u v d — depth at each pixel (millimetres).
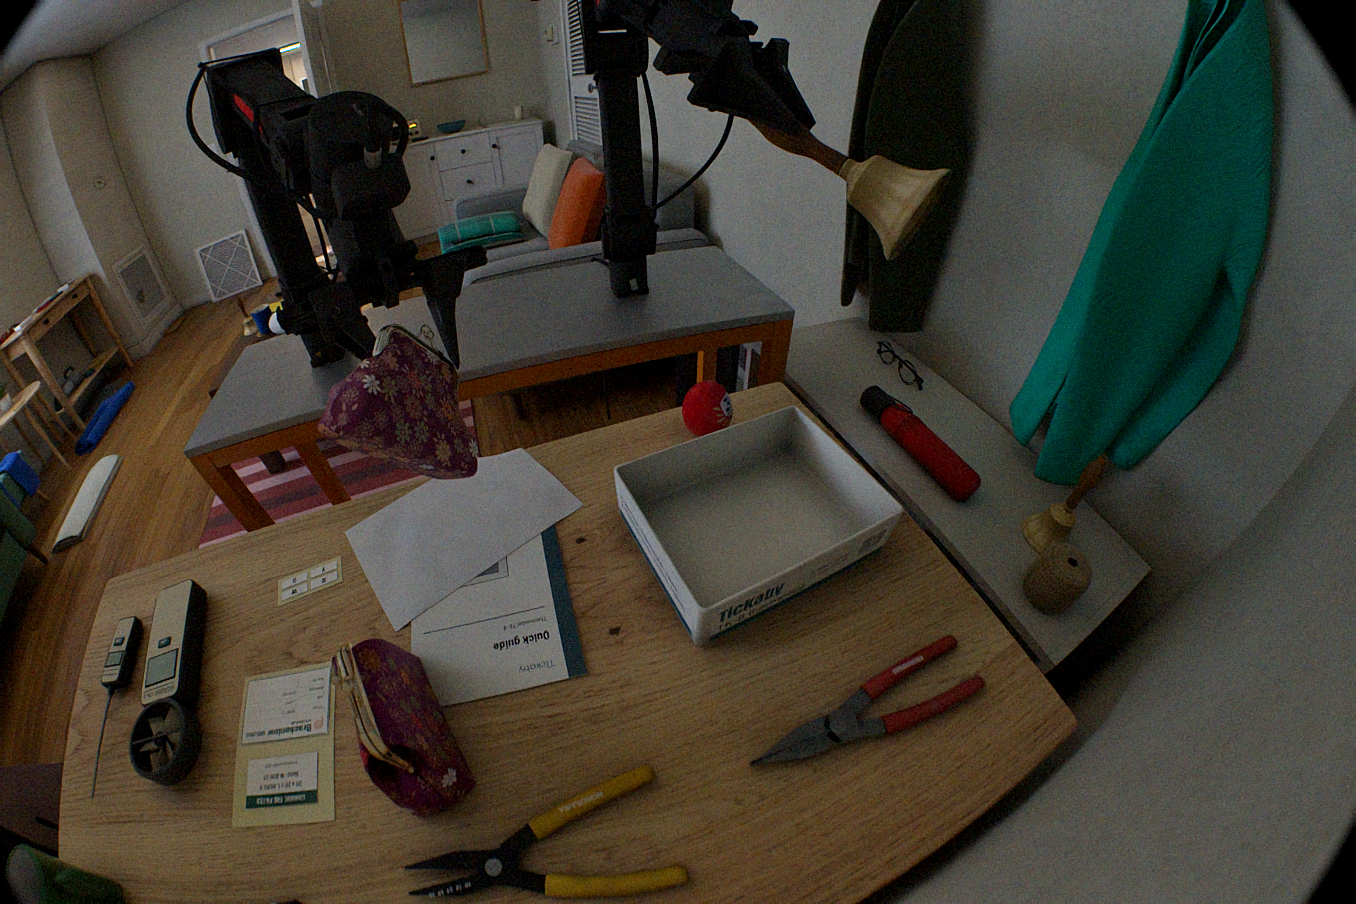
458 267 343
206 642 344
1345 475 146
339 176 235
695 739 312
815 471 483
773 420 480
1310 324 257
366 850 244
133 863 184
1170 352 424
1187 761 124
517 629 373
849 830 261
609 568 418
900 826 258
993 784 268
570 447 530
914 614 375
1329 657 72
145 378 2279
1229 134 241
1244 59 177
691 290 769
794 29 878
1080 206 513
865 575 405
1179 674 229
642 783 284
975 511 629
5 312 1333
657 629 376
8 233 1252
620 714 326
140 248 2446
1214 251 325
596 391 1891
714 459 477
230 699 309
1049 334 606
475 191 3310
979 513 626
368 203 261
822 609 384
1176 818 96
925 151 661
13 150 1072
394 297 332
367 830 254
